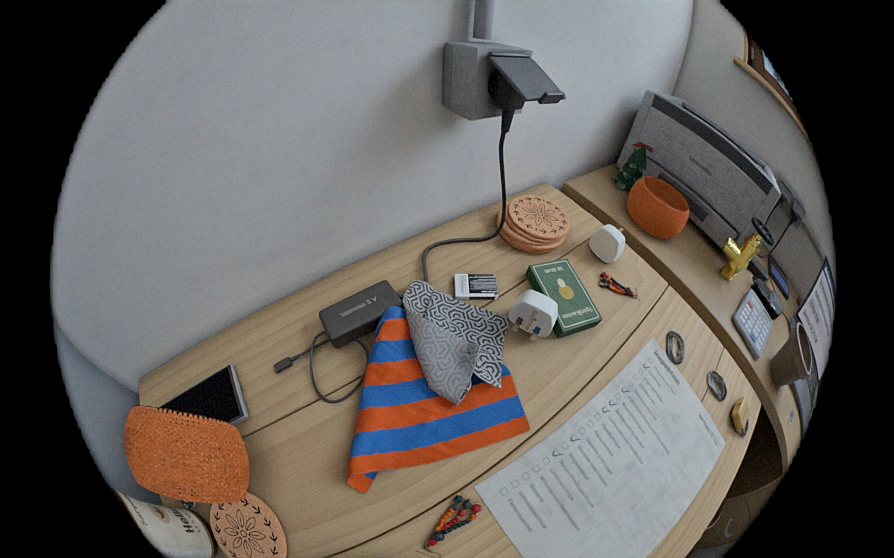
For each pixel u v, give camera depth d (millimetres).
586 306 313
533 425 248
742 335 296
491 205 450
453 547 175
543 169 478
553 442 236
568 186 510
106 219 117
